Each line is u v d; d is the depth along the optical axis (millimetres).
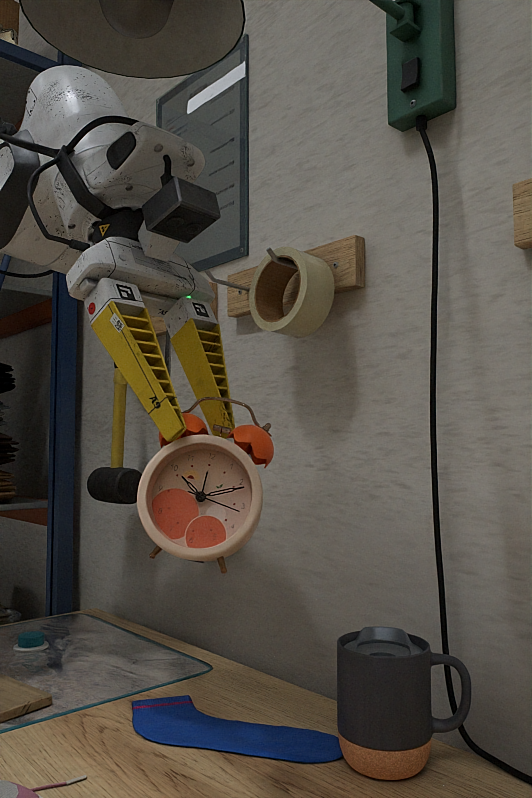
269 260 770
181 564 1003
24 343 1520
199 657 880
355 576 744
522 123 618
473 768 574
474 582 633
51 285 1420
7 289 1238
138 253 498
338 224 790
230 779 556
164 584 1035
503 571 611
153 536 427
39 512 1309
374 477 731
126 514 1134
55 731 652
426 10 673
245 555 891
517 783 549
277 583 841
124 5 437
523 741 589
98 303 464
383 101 746
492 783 549
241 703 722
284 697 739
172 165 509
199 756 598
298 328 748
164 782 552
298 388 828
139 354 447
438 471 669
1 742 628
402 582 696
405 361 706
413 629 683
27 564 1446
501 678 608
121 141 495
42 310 1345
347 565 754
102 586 1186
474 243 650
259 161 908
